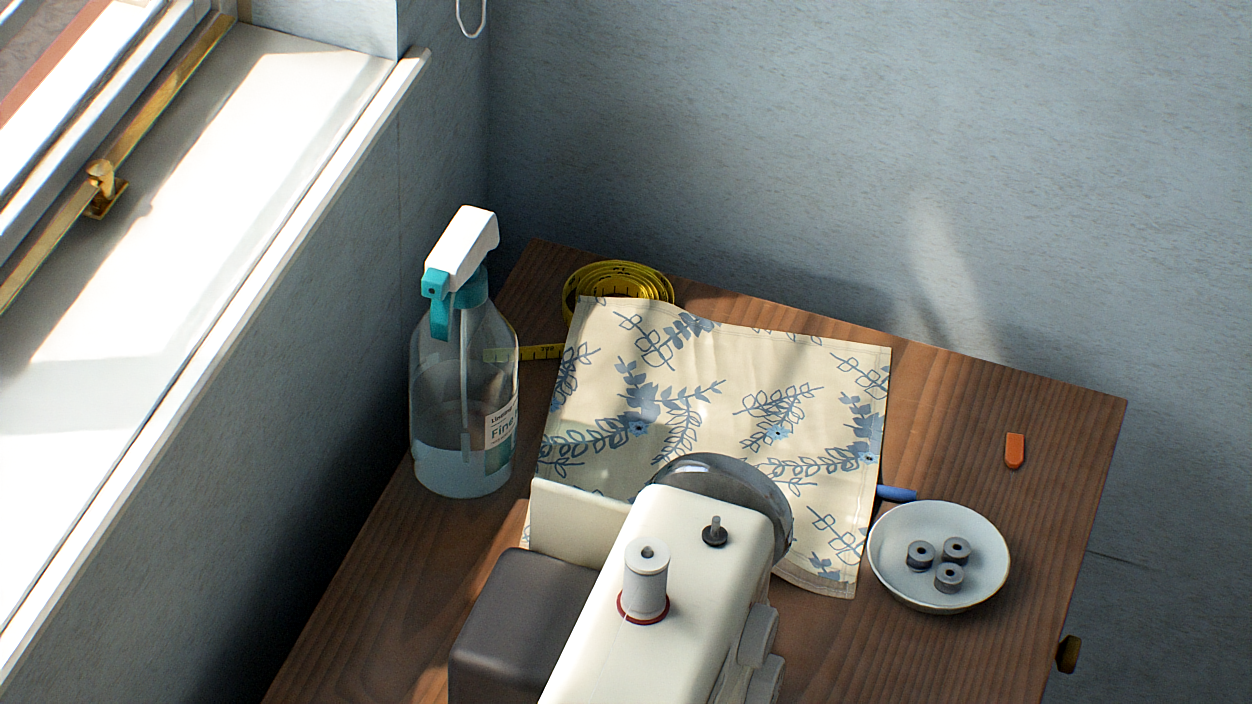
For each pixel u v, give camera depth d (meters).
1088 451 1.888
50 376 1.531
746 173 1.986
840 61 1.883
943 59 1.850
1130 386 1.998
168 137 1.703
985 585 1.779
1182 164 1.839
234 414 1.655
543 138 2.034
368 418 1.943
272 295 1.612
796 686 1.709
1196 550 2.093
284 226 1.647
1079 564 1.805
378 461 1.999
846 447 1.874
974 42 1.830
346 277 1.801
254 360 1.664
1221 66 1.771
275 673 1.887
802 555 1.783
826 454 1.866
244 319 1.580
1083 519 1.837
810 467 1.847
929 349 1.960
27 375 1.530
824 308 2.054
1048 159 1.878
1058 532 1.826
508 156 2.060
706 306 1.982
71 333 1.559
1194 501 2.057
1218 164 1.828
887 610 1.763
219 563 1.704
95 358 1.544
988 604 1.772
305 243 1.646
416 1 1.785
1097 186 1.879
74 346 1.551
